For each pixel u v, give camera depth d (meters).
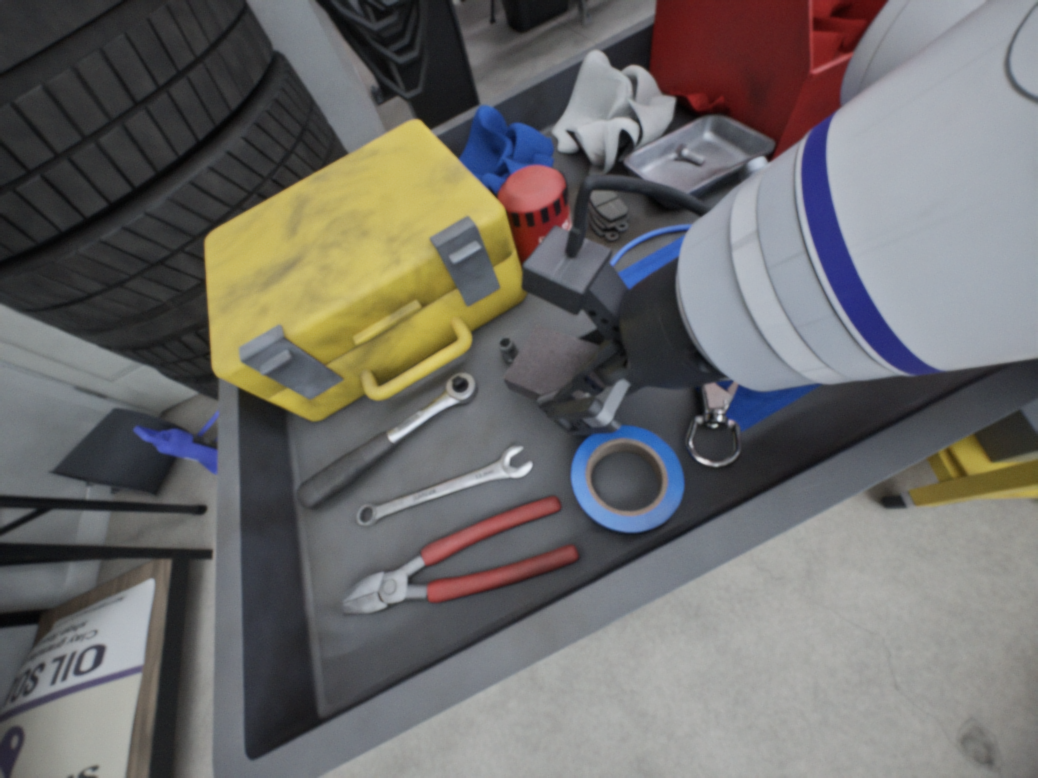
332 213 0.354
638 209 0.418
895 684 0.722
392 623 0.277
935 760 0.667
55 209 0.432
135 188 0.467
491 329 0.388
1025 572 0.751
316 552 0.319
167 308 0.574
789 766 0.706
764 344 0.132
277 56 0.653
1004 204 0.076
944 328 0.095
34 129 0.388
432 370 0.344
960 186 0.080
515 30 2.637
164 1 0.430
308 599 0.300
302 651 0.273
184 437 1.259
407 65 0.745
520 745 0.814
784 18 0.326
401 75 0.754
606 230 0.408
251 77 0.530
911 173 0.086
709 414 0.275
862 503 0.870
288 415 0.399
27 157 0.393
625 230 0.392
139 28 0.409
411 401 0.369
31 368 1.245
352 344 0.324
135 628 1.005
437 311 0.343
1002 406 0.196
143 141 0.443
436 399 0.347
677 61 0.463
